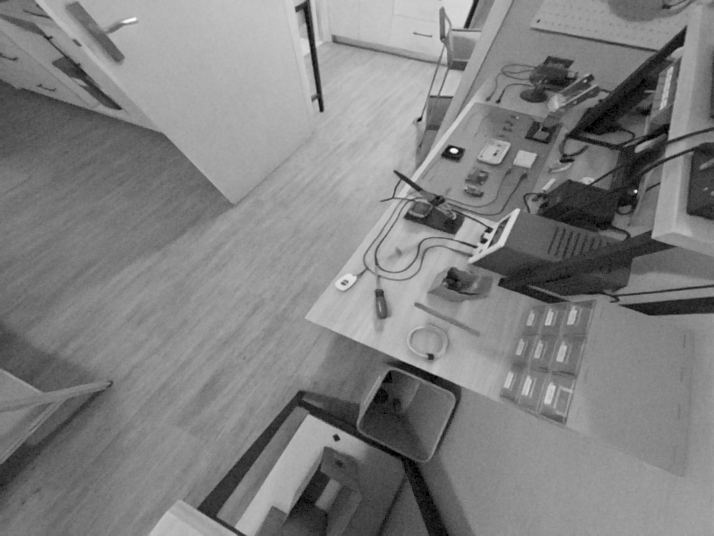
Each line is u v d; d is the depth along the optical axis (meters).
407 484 0.891
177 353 1.245
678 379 0.360
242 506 0.991
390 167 1.811
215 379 1.193
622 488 0.375
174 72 0.943
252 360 1.231
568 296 0.580
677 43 0.548
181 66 0.952
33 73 1.779
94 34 0.722
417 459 0.782
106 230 1.568
